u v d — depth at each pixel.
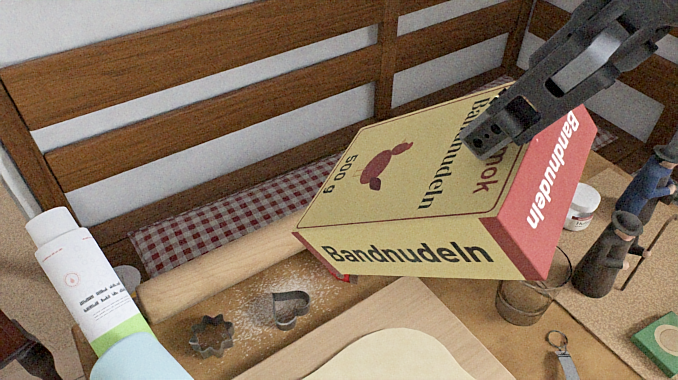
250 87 1.135
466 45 1.443
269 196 1.158
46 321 1.510
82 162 1.016
